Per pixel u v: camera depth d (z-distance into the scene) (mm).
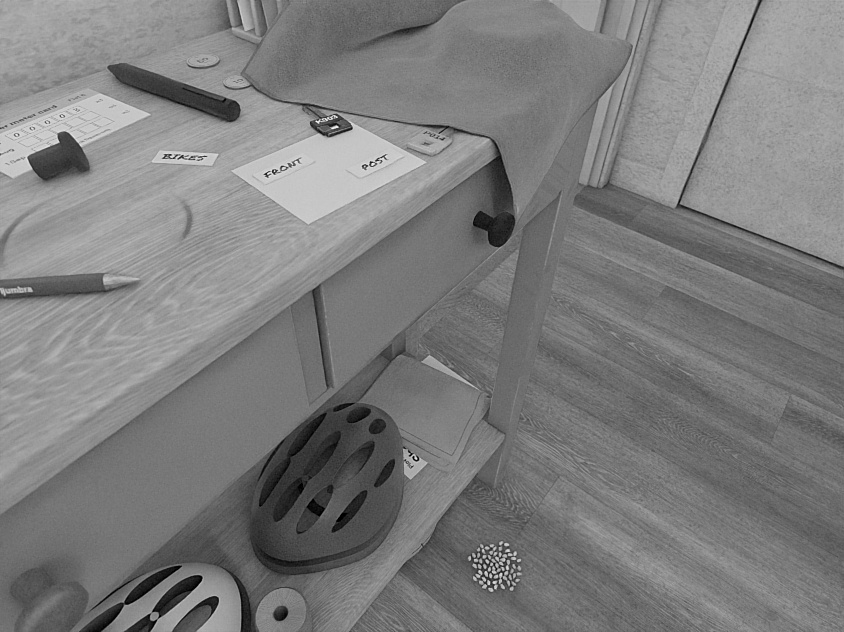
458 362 1316
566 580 983
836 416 1236
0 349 267
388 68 486
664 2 1487
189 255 318
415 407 989
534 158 471
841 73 1346
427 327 1387
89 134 405
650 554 1018
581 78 495
